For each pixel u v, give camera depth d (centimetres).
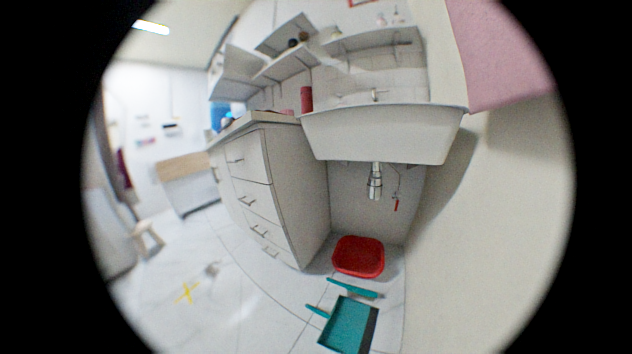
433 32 15.1
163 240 48.9
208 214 108.9
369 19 29.0
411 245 51.7
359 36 30.0
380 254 54.9
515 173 5.7
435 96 30.9
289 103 69.5
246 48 66.9
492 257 7.1
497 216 8.5
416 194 53.9
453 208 23.5
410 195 55.7
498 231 7.6
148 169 50.2
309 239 59.1
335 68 48.9
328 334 24.0
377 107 21.1
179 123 111.2
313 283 49.2
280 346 17.7
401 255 59.2
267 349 15.4
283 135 37.8
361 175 65.3
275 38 40.6
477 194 14.7
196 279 34.2
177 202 85.5
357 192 69.9
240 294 36.5
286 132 38.9
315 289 45.8
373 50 37.5
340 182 72.8
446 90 22.6
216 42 74.3
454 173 24.7
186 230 73.0
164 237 52.6
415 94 38.3
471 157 17.1
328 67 50.0
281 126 36.2
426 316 15.3
